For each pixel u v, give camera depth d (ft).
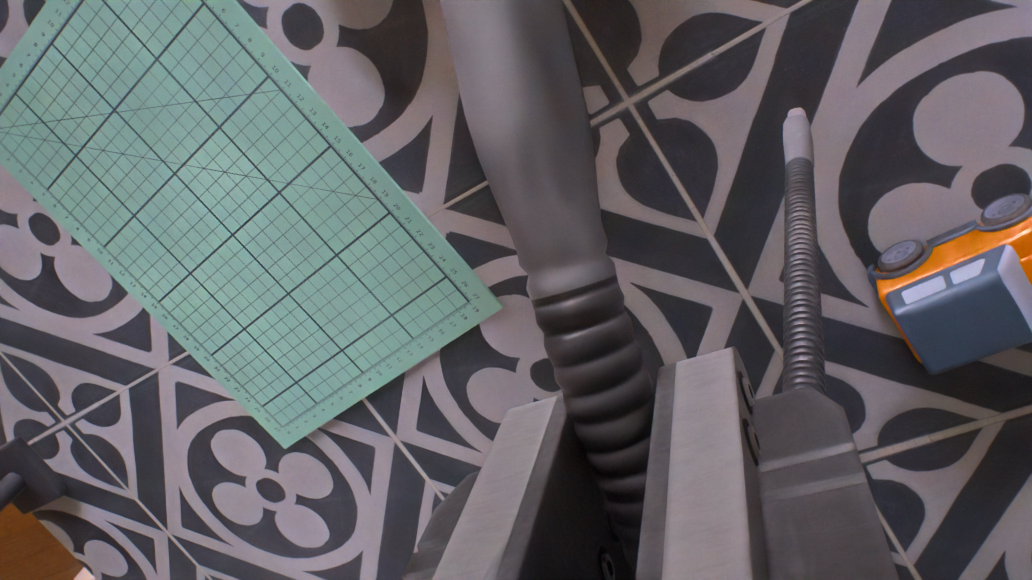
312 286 1.816
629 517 0.242
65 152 1.825
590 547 0.232
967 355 1.316
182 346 2.022
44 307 2.088
